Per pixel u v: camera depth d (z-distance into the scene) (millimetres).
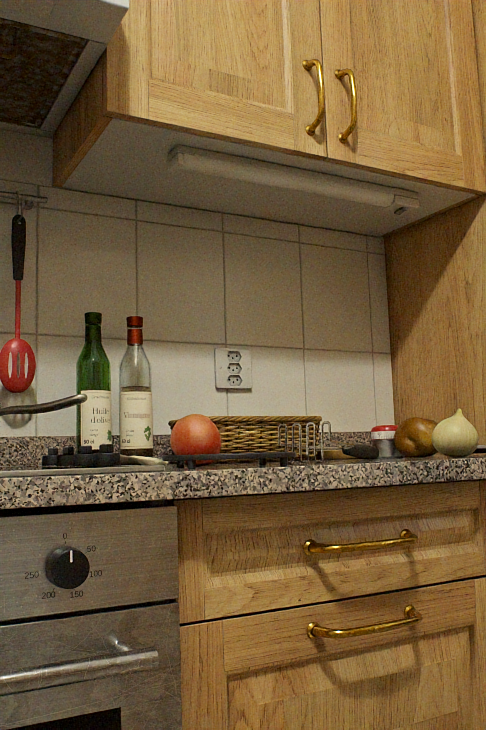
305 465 893
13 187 1344
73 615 754
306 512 898
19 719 683
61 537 725
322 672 887
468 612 1011
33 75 1159
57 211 1380
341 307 1691
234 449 1254
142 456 1219
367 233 1743
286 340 1603
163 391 1443
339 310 1687
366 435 1668
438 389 1602
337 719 884
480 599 1025
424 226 1658
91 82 1158
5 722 677
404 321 1710
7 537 699
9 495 688
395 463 927
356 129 1327
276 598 862
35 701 692
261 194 1457
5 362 1231
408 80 1412
